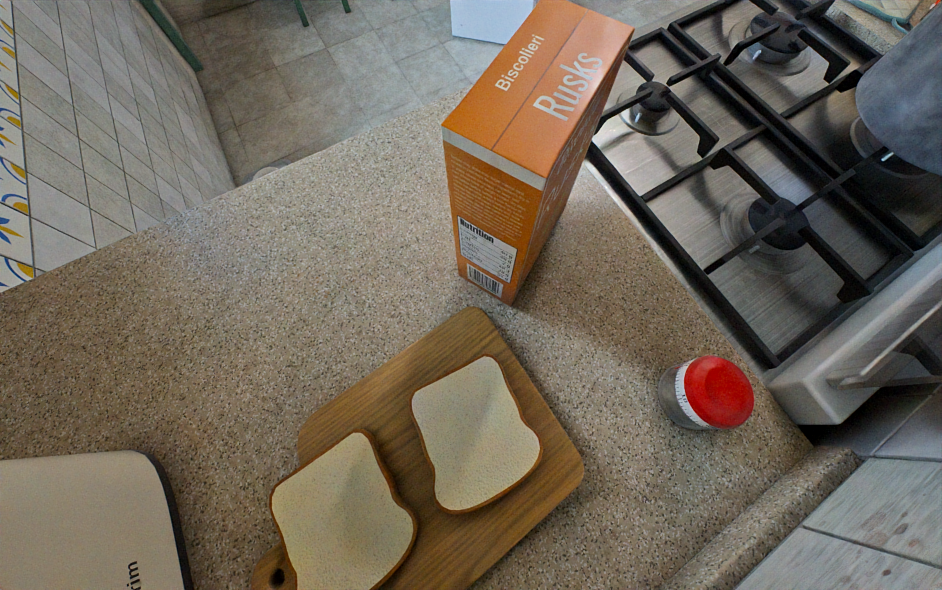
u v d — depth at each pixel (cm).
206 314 37.6
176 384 34.9
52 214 57.4
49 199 58.2
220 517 30.8
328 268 39.8
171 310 37.8
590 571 29.7
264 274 39.4
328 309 38.0
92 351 36.0
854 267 42.2
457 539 28.9
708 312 39.8
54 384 34.8
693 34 57.7
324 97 173.2
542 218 26.2
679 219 44.4
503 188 21.5
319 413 32.4
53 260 53.7
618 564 29.9
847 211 45.0
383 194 43.6
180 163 111.5
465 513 29.6
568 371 35.8
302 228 41.7
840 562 22.8
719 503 31.6
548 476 30.7
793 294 40.8
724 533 30.2
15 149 56.6
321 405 34.3
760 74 54.4
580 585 29.3
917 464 25.8
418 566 28.2
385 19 195.7
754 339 37.6
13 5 72.3
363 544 27.6
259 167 156.9
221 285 38.9
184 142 122.4
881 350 30.3
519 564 29.8
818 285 41.2
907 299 35.1
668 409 33.4
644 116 49.8
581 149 28.3
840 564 22.7
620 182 45.2
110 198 72.5
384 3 201.0
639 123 49.9
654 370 36.0
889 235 42.6
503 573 29.5
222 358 35.9
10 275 46.7
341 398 32.9
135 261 39.9
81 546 22.7
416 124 47.9
